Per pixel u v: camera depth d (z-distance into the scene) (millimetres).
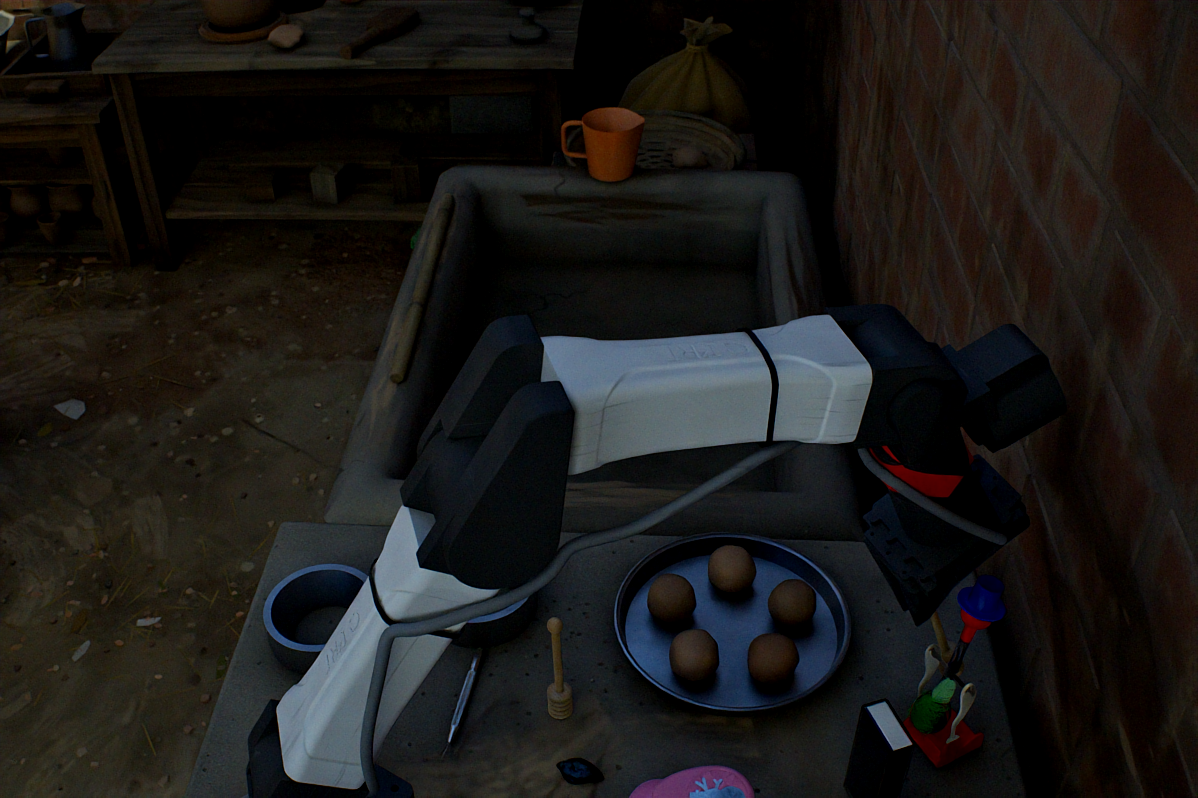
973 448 1190
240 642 1019
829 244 2268
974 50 1200
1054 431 939
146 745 1911
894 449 736
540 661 1002
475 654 997
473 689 979
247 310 2927
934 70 1391
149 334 2851
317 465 2466
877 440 696
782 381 657
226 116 3401
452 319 2027
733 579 1035
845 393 666
